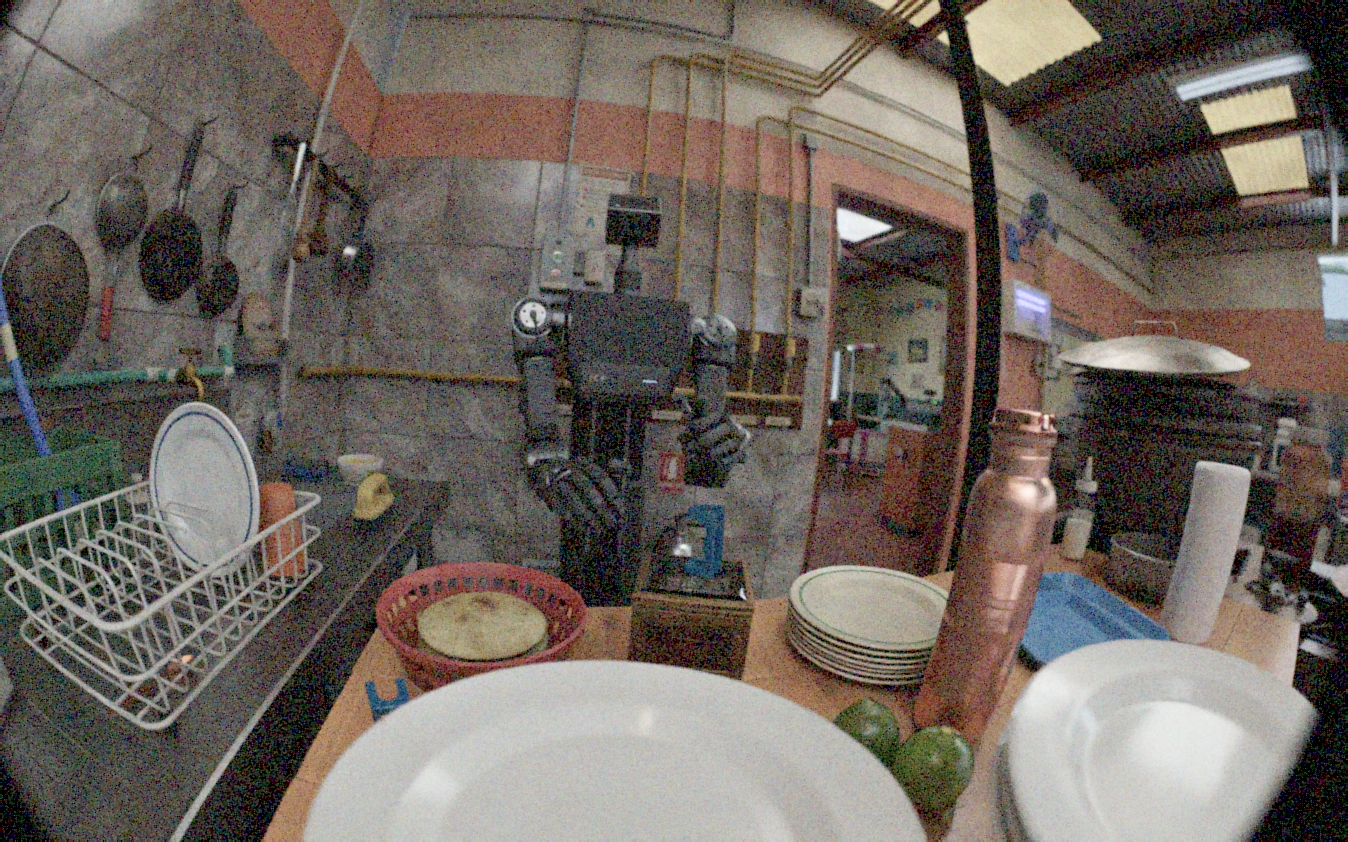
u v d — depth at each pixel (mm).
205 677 230
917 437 3505
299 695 287
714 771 186
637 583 384
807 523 2014
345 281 1549
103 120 303
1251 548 471
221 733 186
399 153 1575
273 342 1033
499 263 1693
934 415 3439
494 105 1633
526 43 1629
